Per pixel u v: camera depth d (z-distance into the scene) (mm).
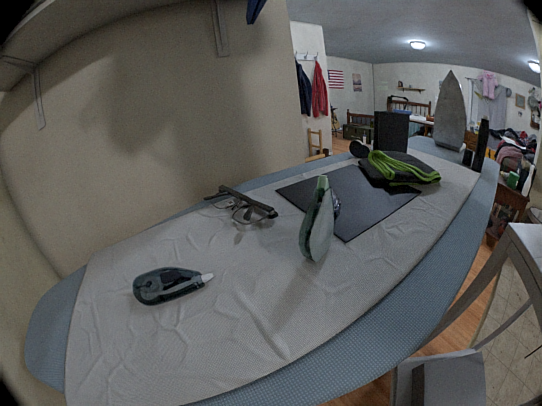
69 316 117
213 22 244
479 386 201
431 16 928
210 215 265
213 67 300
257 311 135
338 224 210
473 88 2365
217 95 333
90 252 318
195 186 400
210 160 391
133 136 288
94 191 283
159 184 357
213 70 303
